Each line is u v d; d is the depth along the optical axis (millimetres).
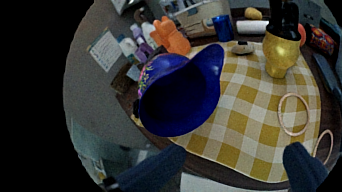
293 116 91
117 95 398
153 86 163
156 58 91
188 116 137
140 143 614
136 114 189
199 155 108
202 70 101
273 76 133
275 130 94
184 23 285
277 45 84
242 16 389
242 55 192
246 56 186
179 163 51
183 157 57
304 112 84
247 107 126
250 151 92
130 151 902
